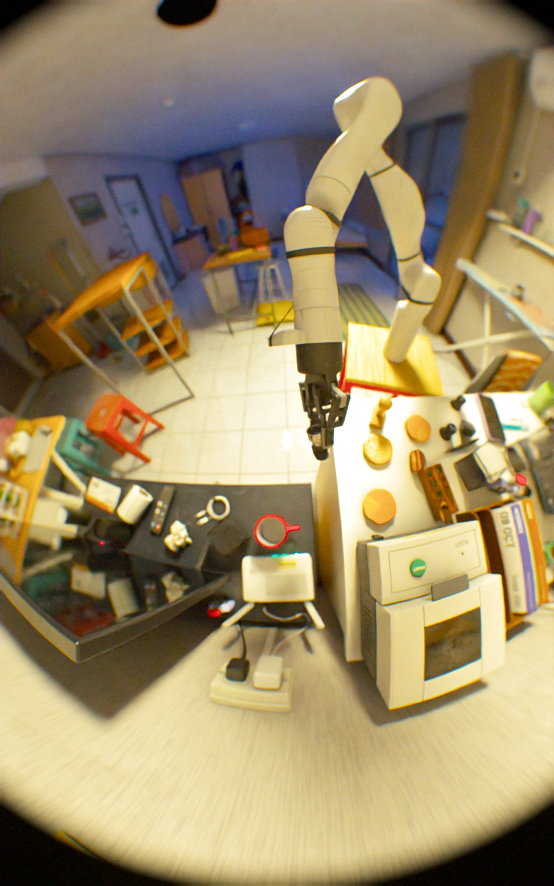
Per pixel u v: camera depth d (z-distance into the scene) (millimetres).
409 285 418
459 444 377
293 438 1262
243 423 1362
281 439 1269
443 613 135
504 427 369
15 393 1770
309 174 2773
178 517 562
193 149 1801
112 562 311
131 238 1786
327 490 604
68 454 930
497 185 443
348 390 669
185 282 3106
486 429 372
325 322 253
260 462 1206
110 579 219
